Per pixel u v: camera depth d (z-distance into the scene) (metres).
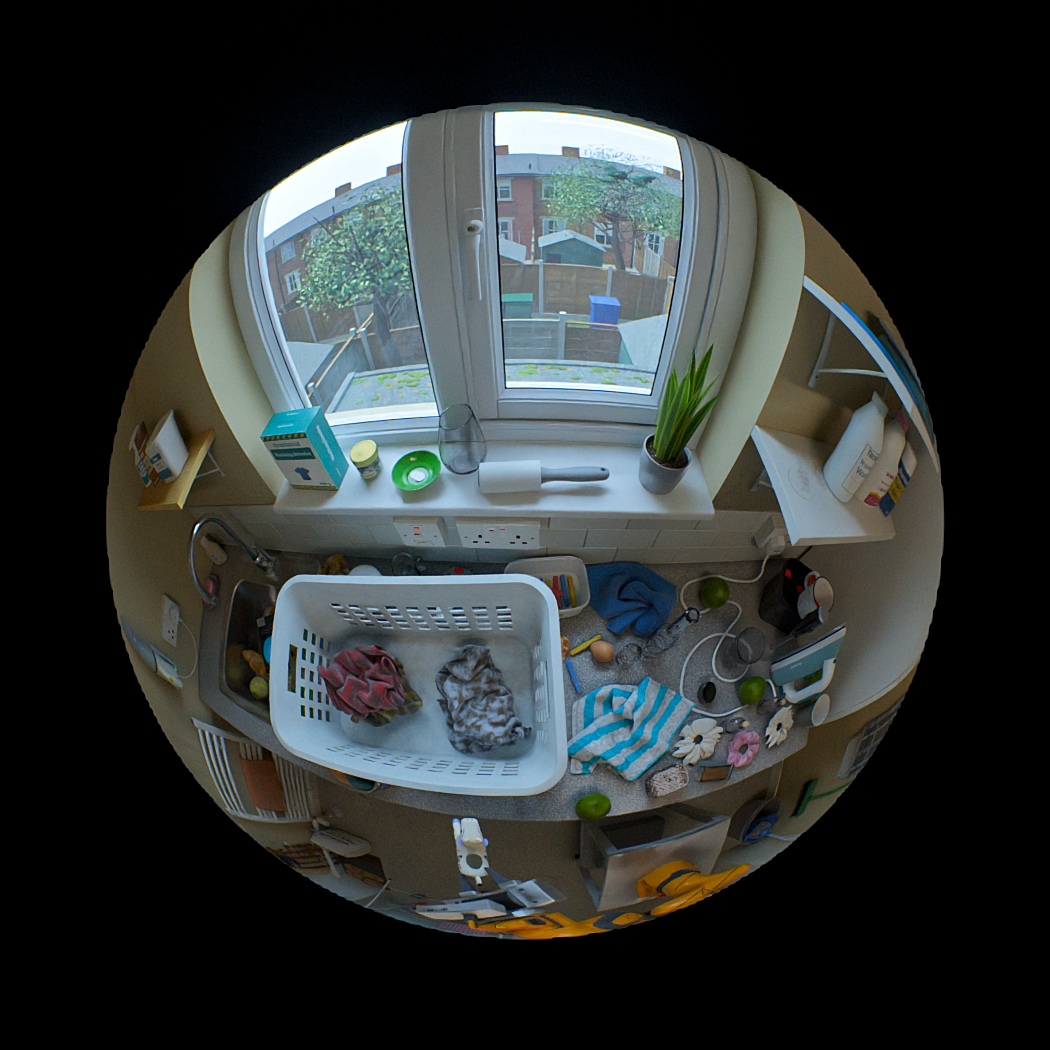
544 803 0.546
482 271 0.417
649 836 0.811
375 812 1.087
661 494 0.632
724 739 0.587
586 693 0.684
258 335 0.422
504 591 0.593
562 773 0.407
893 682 0.197
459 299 0.445
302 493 0.654
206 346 0.301
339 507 0.632
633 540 0.745
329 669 0.540
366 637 0.742
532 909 0.136
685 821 1.022
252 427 0.531
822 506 0.371
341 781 0.537
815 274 0.182
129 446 0.231
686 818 1.034
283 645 0.517
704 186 0.206
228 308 0.317
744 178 0.114
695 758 0.557
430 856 0.951
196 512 0.701
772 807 0.778
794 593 0.647
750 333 0.405
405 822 1.078
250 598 0.859
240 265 0.247
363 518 0.700
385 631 0.732
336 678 0.542
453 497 0.638
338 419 0.724
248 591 0.844
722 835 0.468
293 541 0.807
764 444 0.430
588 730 0.611
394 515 0.653
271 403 0.578
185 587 0.646
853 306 0.173
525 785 0.407
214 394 0.379
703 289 0.400
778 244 0.210
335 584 0.571
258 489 0.623
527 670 0.711
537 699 0.616
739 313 0.406
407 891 0.688
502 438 0.701
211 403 0.391
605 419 0.669
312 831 0.789
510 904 0.141
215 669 0.632
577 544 0.763
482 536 0.674
